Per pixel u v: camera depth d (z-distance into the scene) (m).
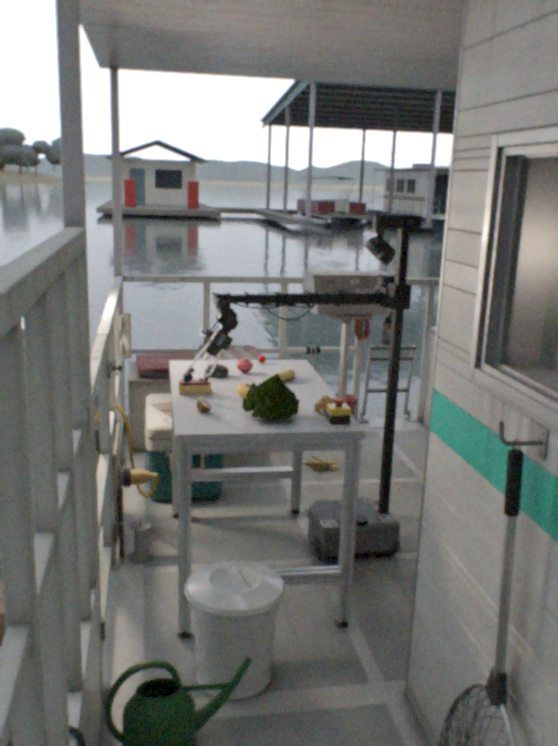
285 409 2.454
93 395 1.988
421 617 2.134
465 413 1.821
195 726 2.032
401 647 2.515
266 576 2.291
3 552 0.923
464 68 1.805
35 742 0.998
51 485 1.182
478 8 1.725
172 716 1.960
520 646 1.562
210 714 2.042
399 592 2.857
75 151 1.733
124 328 3.814
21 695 0.977
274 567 3.011
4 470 0.897
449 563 1.929
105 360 2.709
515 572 1.580
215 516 3.451
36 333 1.118
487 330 1.714
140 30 3.071
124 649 2.456
